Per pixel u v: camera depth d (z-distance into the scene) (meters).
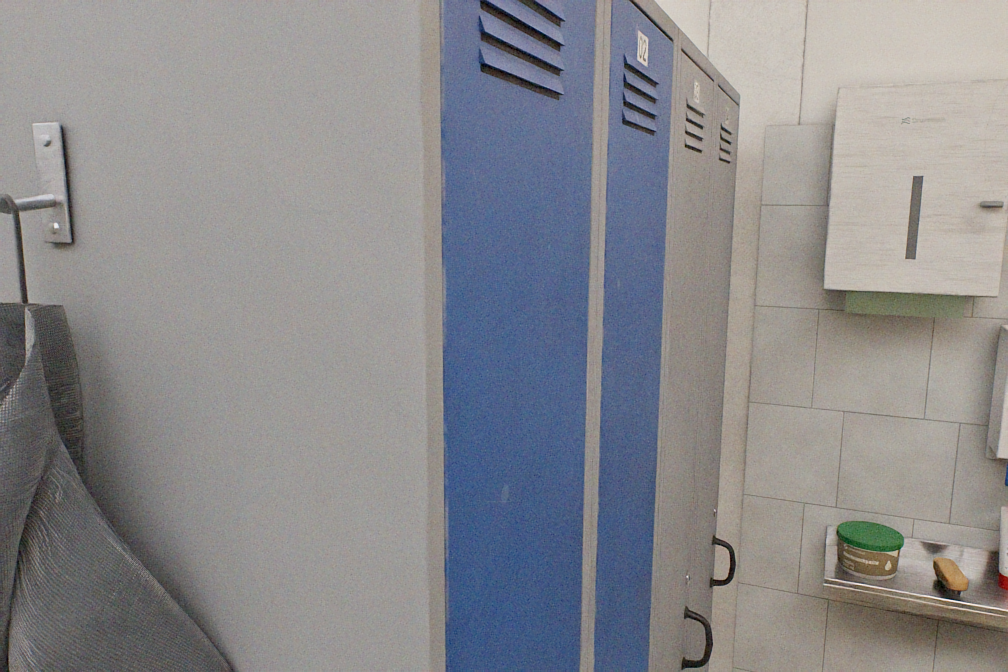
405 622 0.414
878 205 1.325
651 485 0.925
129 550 0.444
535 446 0.541
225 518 0.454
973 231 1.277
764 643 1.661
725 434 1.629
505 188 0.460
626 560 0.830
